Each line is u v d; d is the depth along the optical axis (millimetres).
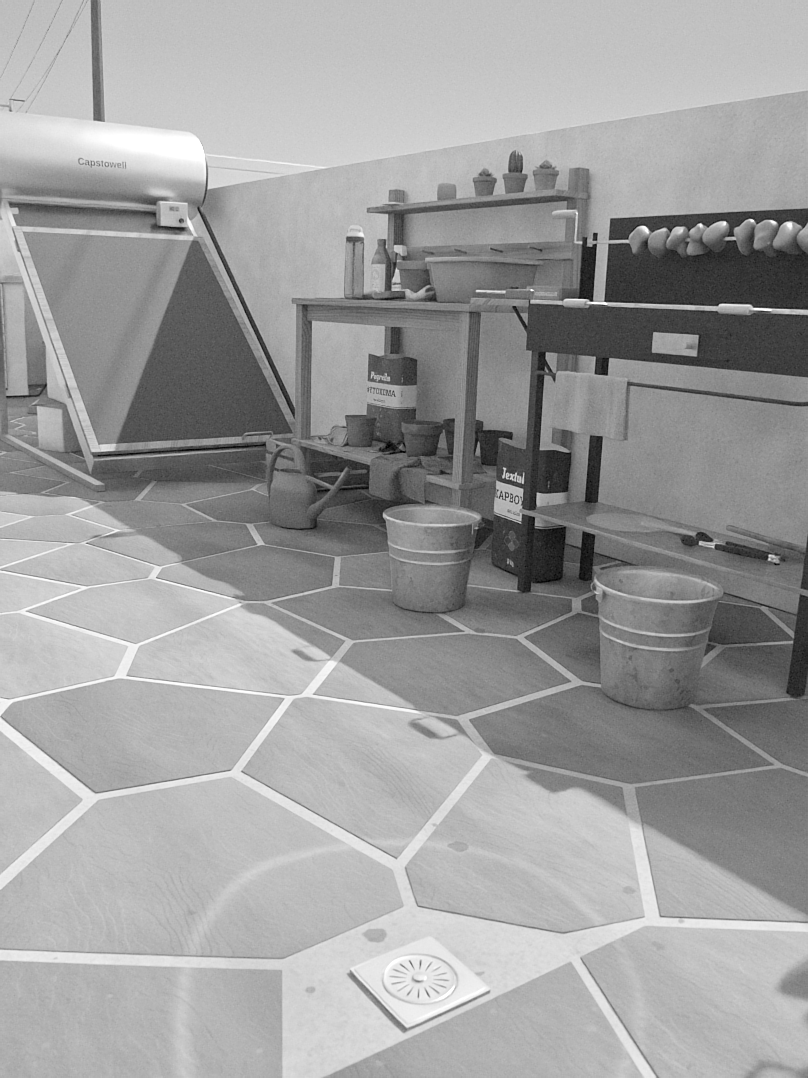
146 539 3466
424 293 3452
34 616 2631
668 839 1618
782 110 2702
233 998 1216
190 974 1257
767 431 2864
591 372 3416
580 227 3327
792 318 2130
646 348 2477
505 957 1319
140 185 5298
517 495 3104
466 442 3244
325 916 1390
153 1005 1197
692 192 2984
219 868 1498
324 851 1555
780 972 1292
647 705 2138
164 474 4707
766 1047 1155
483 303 2976
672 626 2071
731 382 2948
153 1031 1154
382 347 4456
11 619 2585
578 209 3305
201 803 1688
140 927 1348
